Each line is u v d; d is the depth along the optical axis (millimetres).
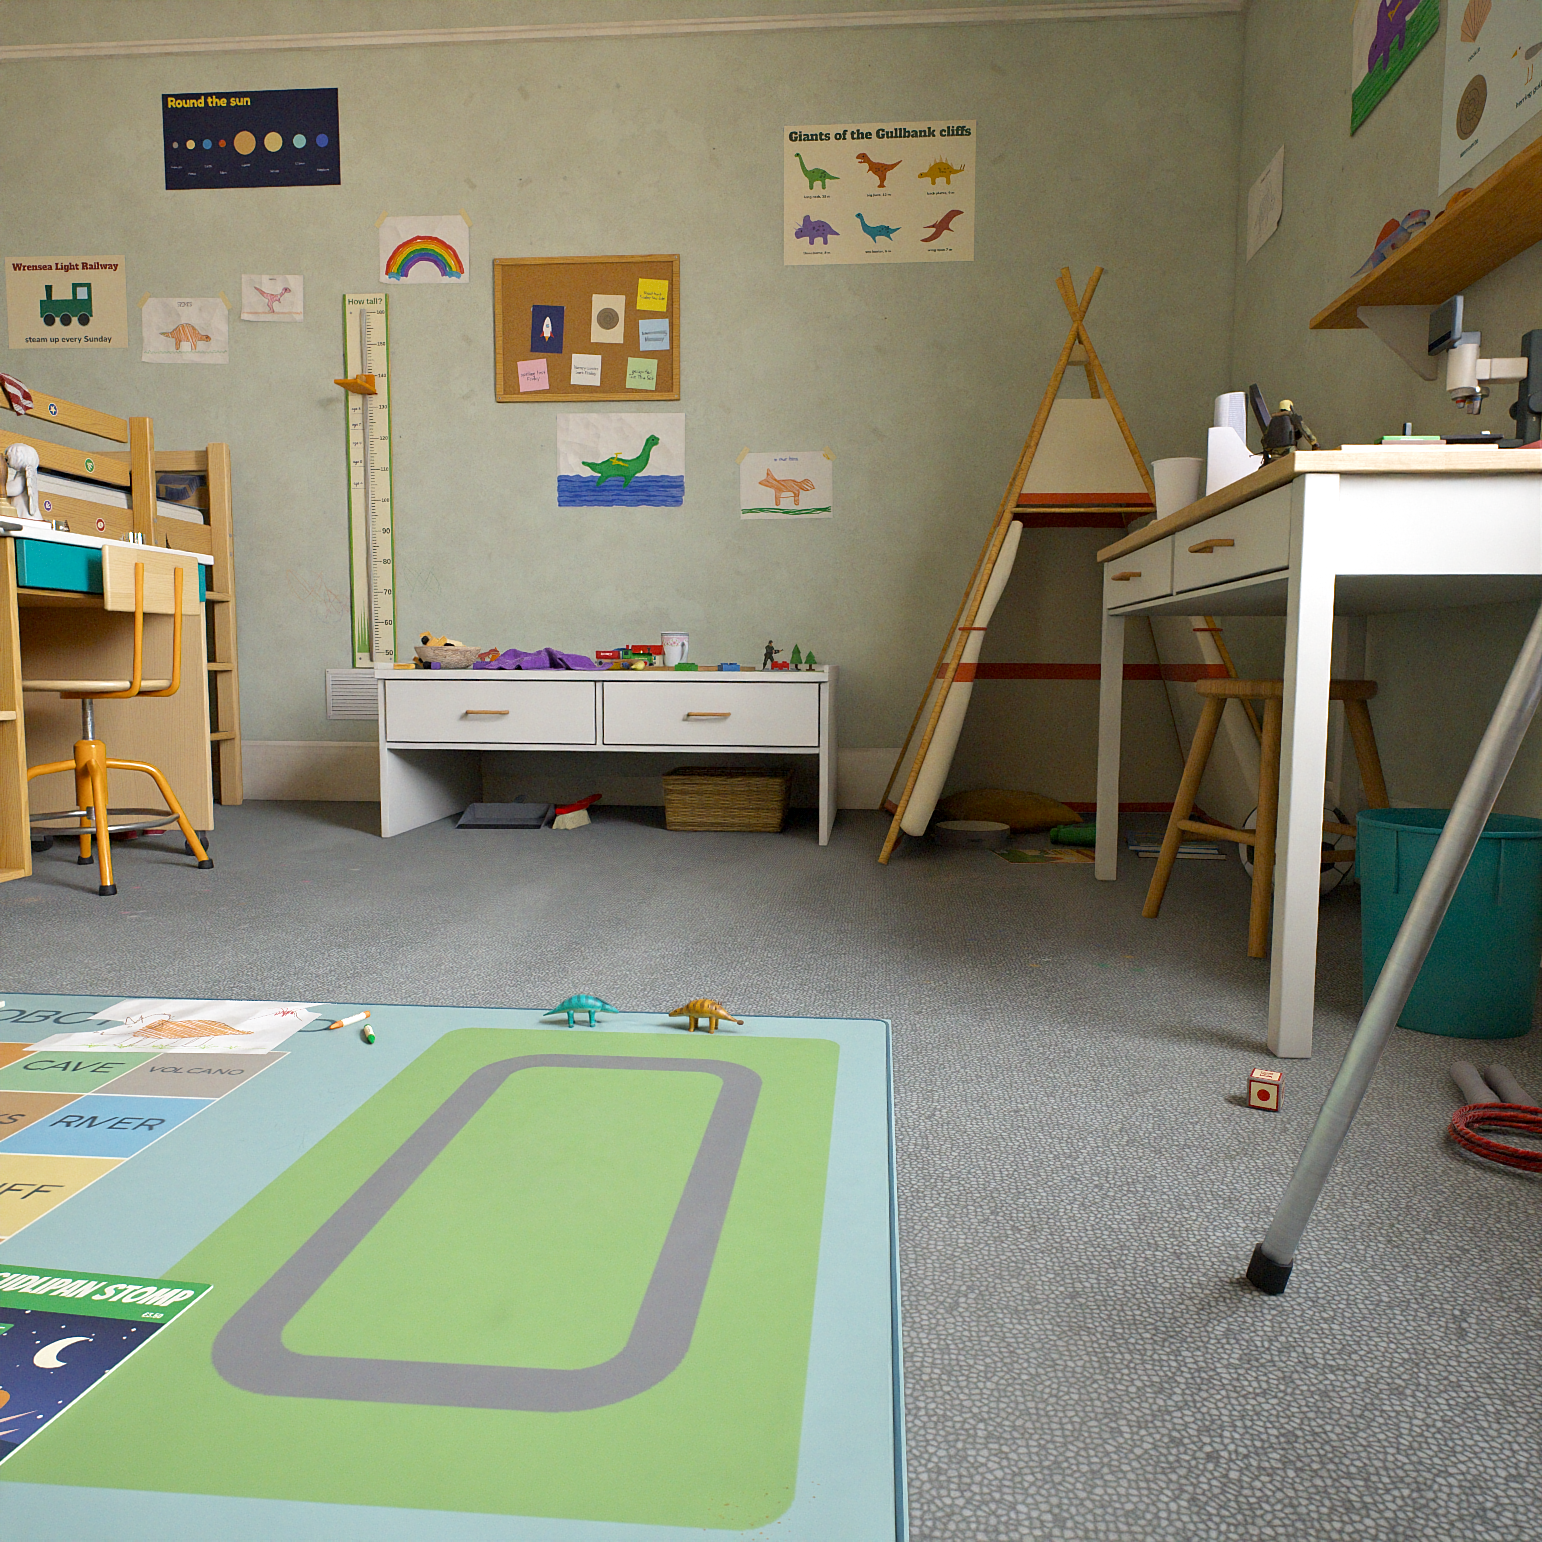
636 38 3598
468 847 2929
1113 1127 1180
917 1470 676
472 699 3024
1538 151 1558
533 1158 1088
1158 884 2142
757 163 3603
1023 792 3317
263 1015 1520
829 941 1961
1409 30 2361
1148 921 2129
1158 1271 900
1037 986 1695
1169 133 3497
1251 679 2117
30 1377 748
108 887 2306
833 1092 1260
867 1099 1240
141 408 3835
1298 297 2978
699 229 3636
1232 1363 782
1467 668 2098
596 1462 675
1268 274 3212
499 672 3001
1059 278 3060
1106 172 3522
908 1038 1456
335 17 3668
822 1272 887
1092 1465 681
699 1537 618
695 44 3586
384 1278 875
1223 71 3469
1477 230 1840
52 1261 897
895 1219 973
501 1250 918
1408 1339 811
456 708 3030
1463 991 1459
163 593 2430
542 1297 850
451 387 3745
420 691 3033
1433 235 1862
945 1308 847
